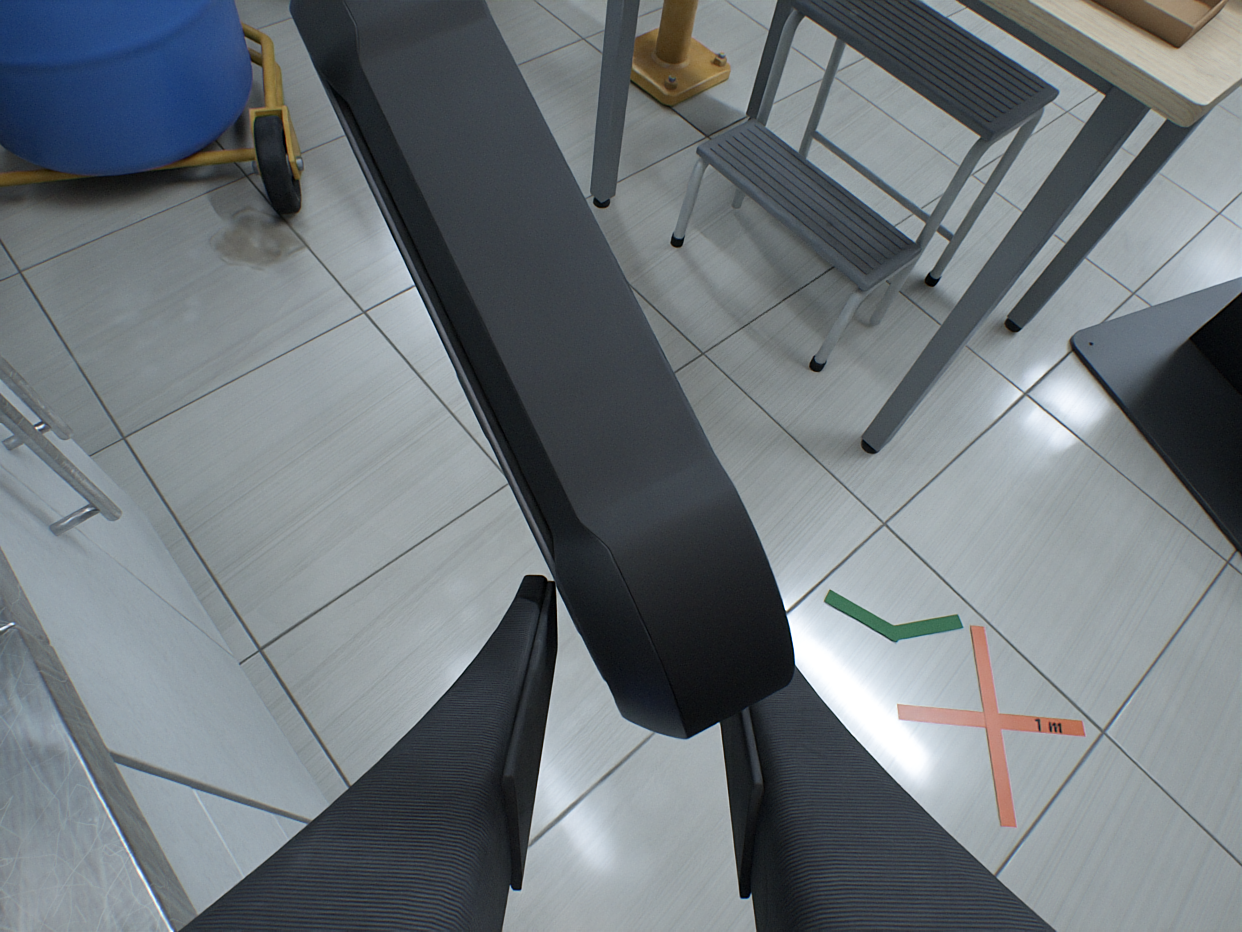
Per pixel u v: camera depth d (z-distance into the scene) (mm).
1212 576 1316
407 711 1074
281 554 1167
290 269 1445
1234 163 1939
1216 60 715
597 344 56
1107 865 1063
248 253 1452
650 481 55
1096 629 1243
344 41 58
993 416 1441
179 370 1311
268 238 1476
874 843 64
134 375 1297
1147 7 714
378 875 61
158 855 296
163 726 505
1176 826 1099
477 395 59
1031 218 902
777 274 1567
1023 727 1149
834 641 1189
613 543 53
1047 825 1082
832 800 68
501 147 58
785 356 1461
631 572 53
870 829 65
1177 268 1708
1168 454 1422
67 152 1327
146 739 456
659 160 1707
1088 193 1808
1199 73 699
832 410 1409
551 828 1018
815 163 1755
